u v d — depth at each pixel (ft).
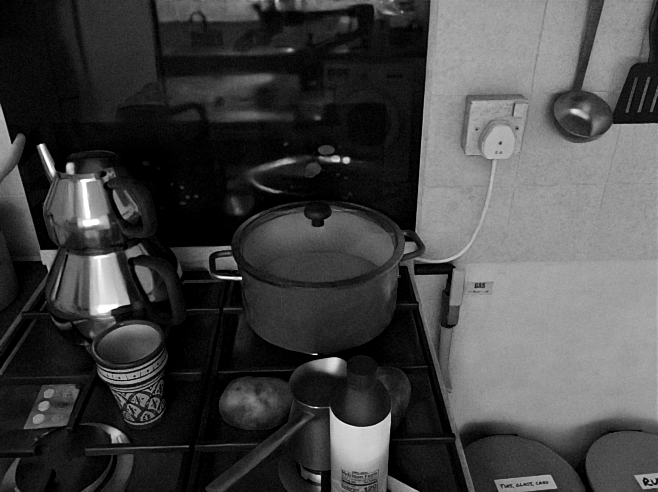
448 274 3.268
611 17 2.677
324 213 2.406
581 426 4.124
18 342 2.669
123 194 2.292
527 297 3.521
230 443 2.016
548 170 3.064
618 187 3.128
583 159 3.038
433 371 2.353
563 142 2.985
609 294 3.530
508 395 3.943
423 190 3.101
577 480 3.600
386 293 2.407
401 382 2.233
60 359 2.597
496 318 3.597
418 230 3.226
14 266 3.178
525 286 3.479
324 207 2.436
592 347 3.745
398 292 3.020
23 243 3.189
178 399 2.381
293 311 2.293
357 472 1.643
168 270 2.249
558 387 3.919
